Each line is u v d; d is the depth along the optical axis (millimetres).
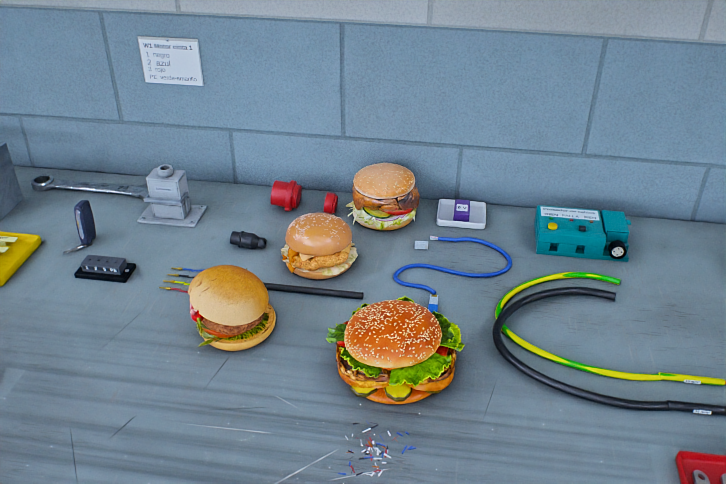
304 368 901
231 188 1271
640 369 902
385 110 1174
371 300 1013
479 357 919
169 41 1160
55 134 1297
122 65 1199
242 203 1229
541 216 1125
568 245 1092
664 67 1066
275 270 1071
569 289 1016
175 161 1291
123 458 783
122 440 804
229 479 762
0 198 1175
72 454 787
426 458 786
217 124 1236
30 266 1075
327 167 1251
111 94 1233
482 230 1164
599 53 1069
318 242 1021
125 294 1021
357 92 1164
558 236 1086
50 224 1171
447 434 814
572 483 760
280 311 992
